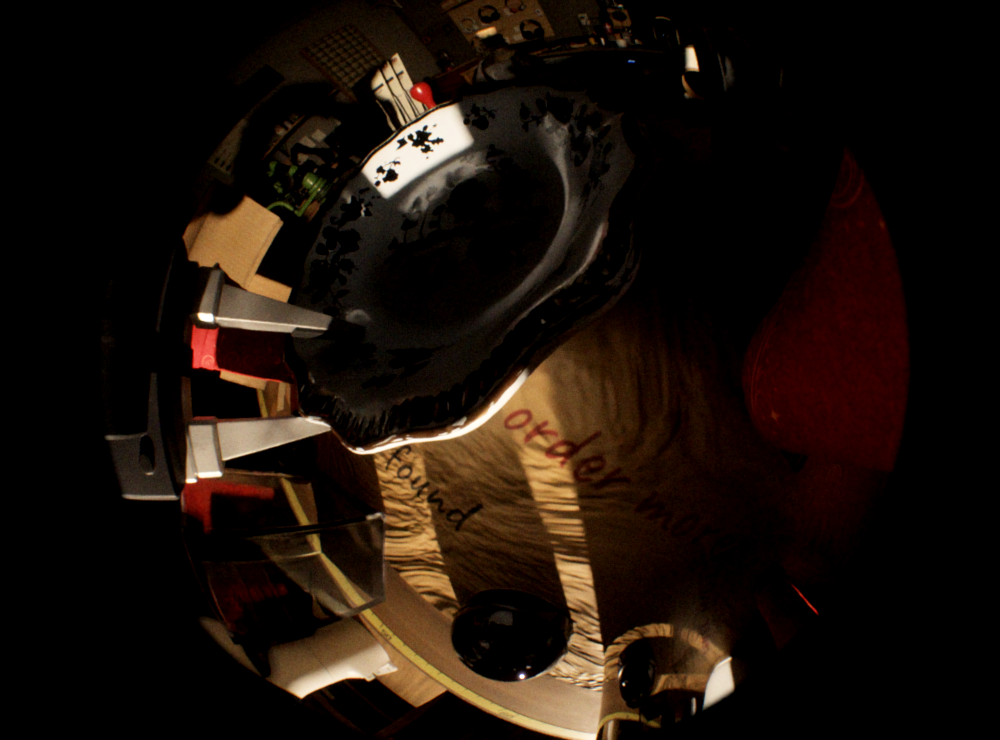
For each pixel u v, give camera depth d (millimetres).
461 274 110
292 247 188
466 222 121
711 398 65
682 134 94
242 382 190
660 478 66
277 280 190
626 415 76
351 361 87
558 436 83
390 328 116
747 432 56
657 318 80
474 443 95
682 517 58
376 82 200
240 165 704
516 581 71
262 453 834
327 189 898
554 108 87
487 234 112
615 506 69
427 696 132
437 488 95
